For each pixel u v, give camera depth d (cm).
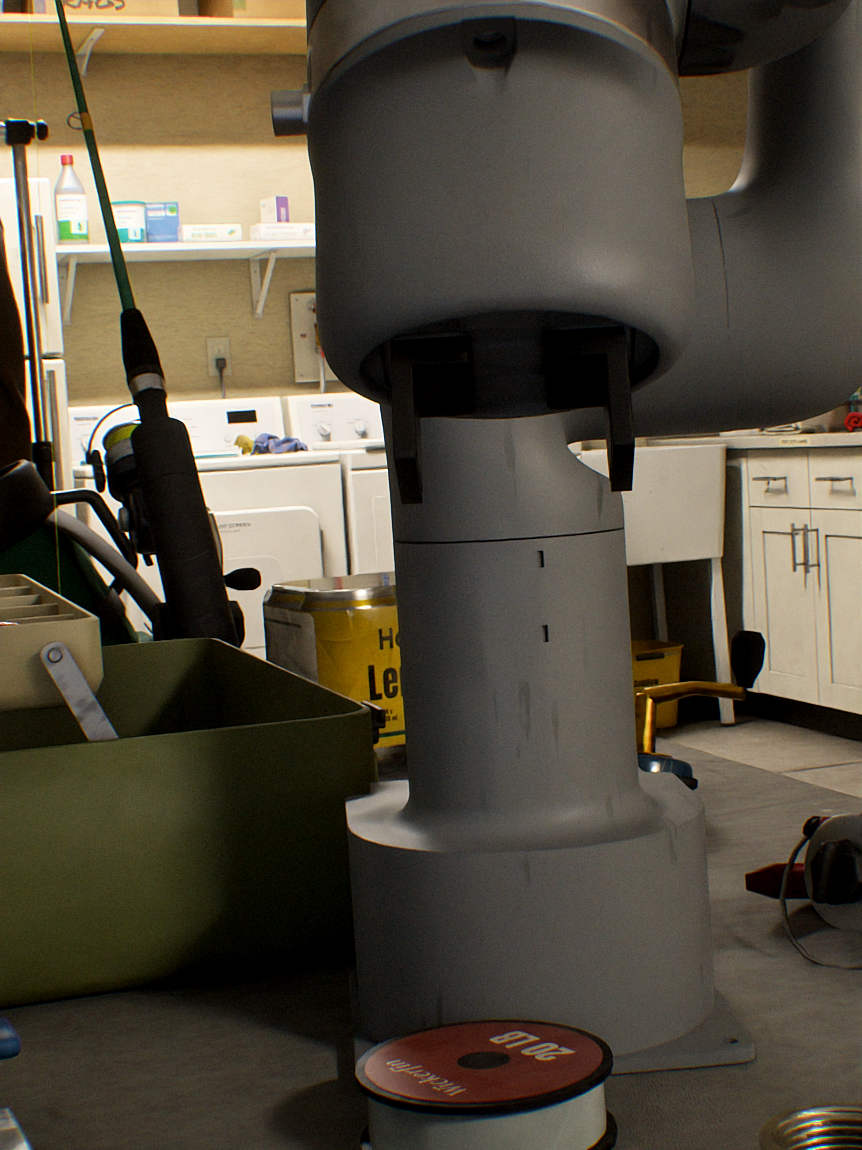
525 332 36.4
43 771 71.2
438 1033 58.3
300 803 74.4
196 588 124.8
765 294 60.6
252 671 98.0
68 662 71.9
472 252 35.0
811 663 541.8
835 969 70.7
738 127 627.9
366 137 36.9
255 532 499.7
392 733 116.0
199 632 123.0
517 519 61.2
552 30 35.9
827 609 531.0
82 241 532.7
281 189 575.5
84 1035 68.2
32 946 71.5
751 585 571.2
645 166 36.6
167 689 108.4
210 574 125.9
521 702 61.7
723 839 93.4
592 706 62.5
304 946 74.9
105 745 71.9
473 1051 56.5
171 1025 68.8
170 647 108.3
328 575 510.9
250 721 99.6
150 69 559.8
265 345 576.5
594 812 62.6
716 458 564.5
